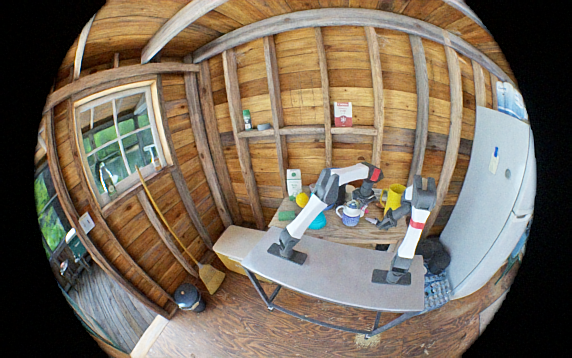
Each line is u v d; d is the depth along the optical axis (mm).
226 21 705
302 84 1150
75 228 247
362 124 1147
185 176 1423
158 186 1113
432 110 842
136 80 632
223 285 1296
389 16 495
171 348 493
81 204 371
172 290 1078
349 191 1014
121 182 735
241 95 1346
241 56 1153
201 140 1473
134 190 781
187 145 1418
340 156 1334
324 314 964
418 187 414
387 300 403
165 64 799
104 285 728
